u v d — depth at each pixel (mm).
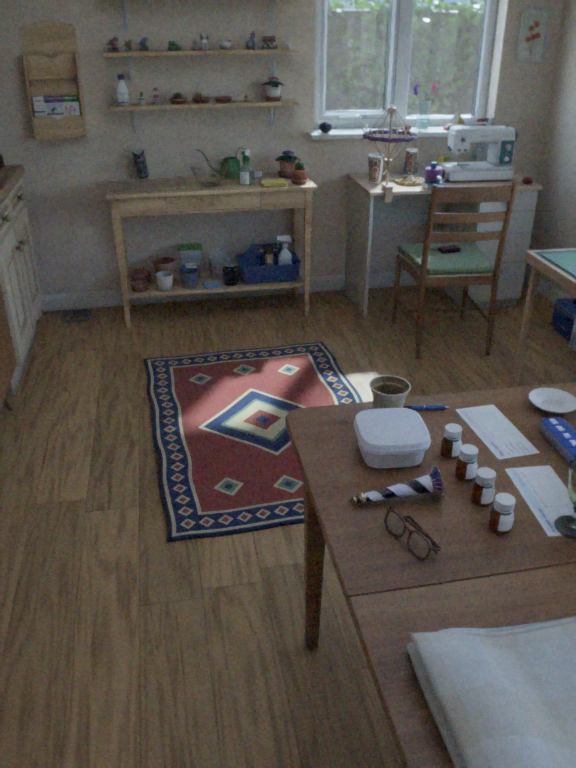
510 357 3517
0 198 2867
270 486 2565
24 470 2660
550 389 1659
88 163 3712
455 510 1291
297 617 2017
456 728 842
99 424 2956
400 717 909
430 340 3696
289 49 3472
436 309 3624
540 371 3381
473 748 813
